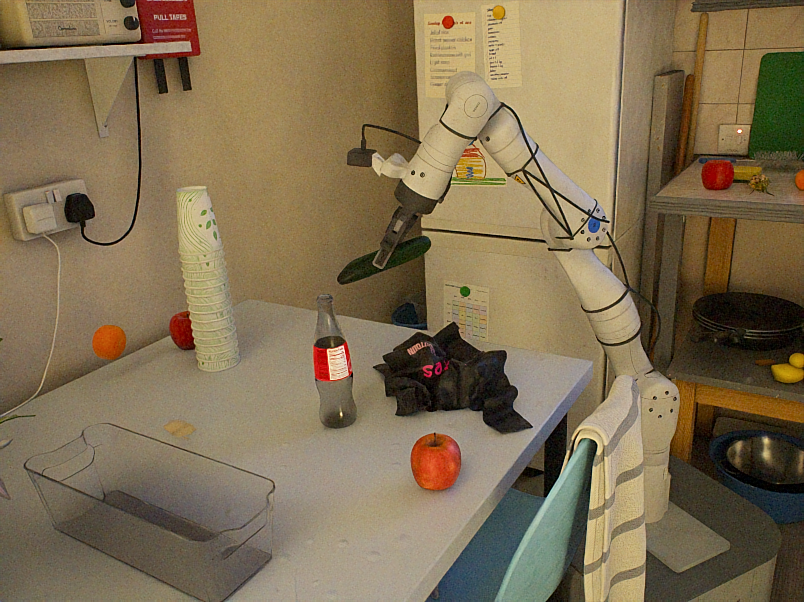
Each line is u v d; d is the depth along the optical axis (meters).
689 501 1.614
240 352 1.412
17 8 1.142
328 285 2.178
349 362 1.094
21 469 1.055
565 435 1.315
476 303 2.092
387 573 0.812
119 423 1.169
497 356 1.155
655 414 1.441
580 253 1.361
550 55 1.750
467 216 2.015
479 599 1.184
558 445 1.314
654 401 1.429
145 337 1.613
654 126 2.022
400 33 2.319
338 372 1.080
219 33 1.672
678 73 2.061
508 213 1.946
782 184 1.803
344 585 0.797
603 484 0.926
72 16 1.213
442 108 1.946
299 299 2.067
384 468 1.008
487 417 1.113
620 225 1.905
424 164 1.186
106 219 1.484
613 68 1.686
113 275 1.517
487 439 1.065
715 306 2.169
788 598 1.724
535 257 1.946
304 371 1.316
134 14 1.315
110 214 1.490
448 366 1.184
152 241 1.592
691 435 1.960
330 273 2.178
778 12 2.017
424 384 1.184
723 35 2.105
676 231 1.847
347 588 0.793
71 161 1.398
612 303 1.351
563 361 1.299
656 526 1.525
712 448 2.113
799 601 1.714
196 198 1.234
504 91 1.839
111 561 0.855
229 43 1.703
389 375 1.186
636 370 1.486
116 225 1.506
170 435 1.125
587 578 0.963
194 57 1.619
